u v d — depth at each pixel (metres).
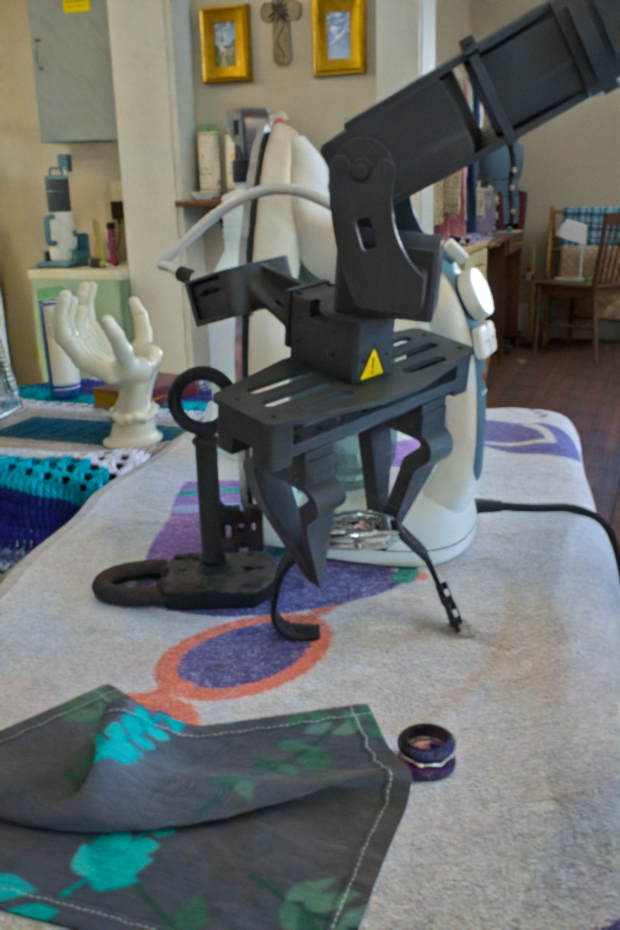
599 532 0.662
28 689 0.478
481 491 0.752
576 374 5.437
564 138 6.249
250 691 0.470
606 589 0.568
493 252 5.594
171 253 0.551
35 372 3.449
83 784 0.371
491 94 0.380
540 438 0.863
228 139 2.702
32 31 2.935
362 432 0.527
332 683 0.476
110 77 2.888
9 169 3.246
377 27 2.534
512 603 0.554
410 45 2.518
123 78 2.710
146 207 2.800
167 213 2.781
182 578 0.572
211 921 0.322
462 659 0.495
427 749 0.394
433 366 0.481
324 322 0.457
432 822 0.372
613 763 0.391
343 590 0.581
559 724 0.423
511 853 0.352
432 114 0.387
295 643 0.517
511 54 0.378
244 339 0.607
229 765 0.407
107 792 0.370
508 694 0.459
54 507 1.348
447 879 0.342
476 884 0.339
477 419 0.601
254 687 0.474
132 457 1.362
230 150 2.708
